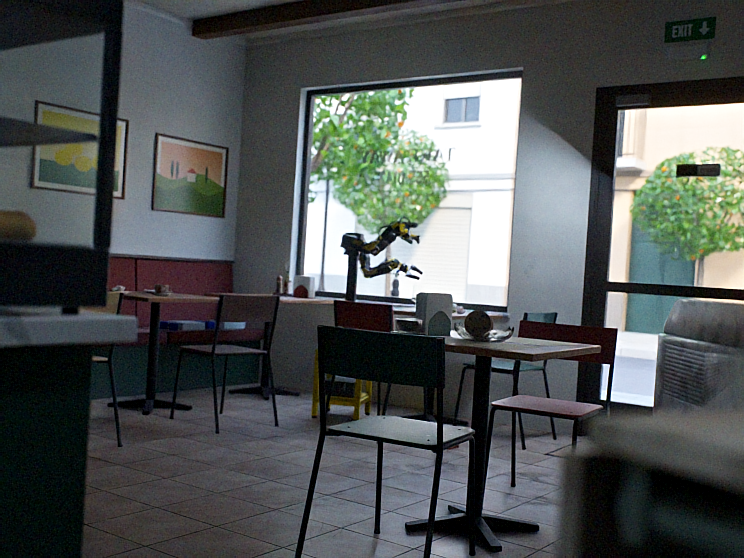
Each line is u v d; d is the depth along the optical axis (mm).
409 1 5690
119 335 1345
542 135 5832
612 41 5562
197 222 7140
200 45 7053
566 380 5691
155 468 4087
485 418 3371
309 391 6911
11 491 1238
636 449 516
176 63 6862
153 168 6738
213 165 7241
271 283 7236
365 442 5007
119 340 1346
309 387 6969
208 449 4567
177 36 6854
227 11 6615
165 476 3950
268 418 5592
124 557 2859
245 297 5141
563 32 5761
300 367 7030
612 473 570
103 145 1354
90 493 3598
